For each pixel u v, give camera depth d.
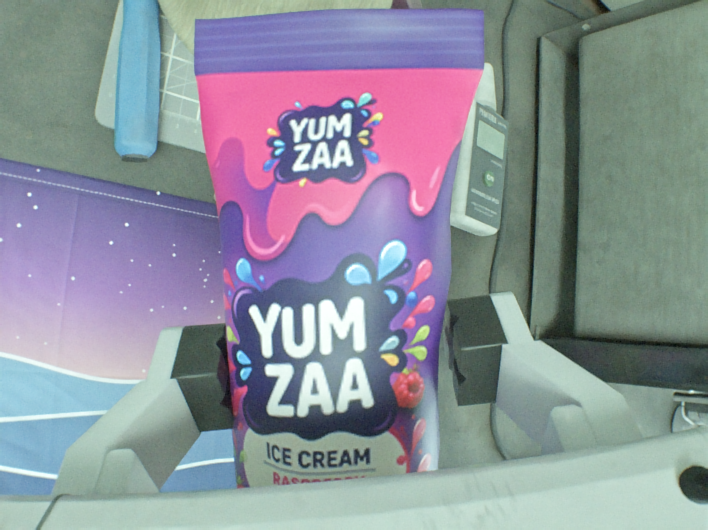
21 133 0.292
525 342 0.104
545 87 0.614
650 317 0.498
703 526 0.063
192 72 0.358
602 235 0.549
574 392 0.092
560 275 0.617
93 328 0.315
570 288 0.631
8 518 0.072
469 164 0.501
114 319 0.323
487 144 0.517
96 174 0.320
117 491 0.084
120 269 0.327
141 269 0.335
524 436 0.591
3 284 0.283
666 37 0.514
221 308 0.370
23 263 0.291
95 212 0.318
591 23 0.576
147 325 0.337
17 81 0.290
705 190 0.471
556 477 0.072
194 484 0.351
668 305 0.486
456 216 0.496
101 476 0.086
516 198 0.593
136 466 0.089
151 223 0.340
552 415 0.089
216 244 0.369
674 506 0.065
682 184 0.489
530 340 0.105
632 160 0.532
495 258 0.557
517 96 0.604
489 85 0.531
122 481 0.085
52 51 0.302
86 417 0.310
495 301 0.115
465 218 0.496
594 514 0.066
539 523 0.067
